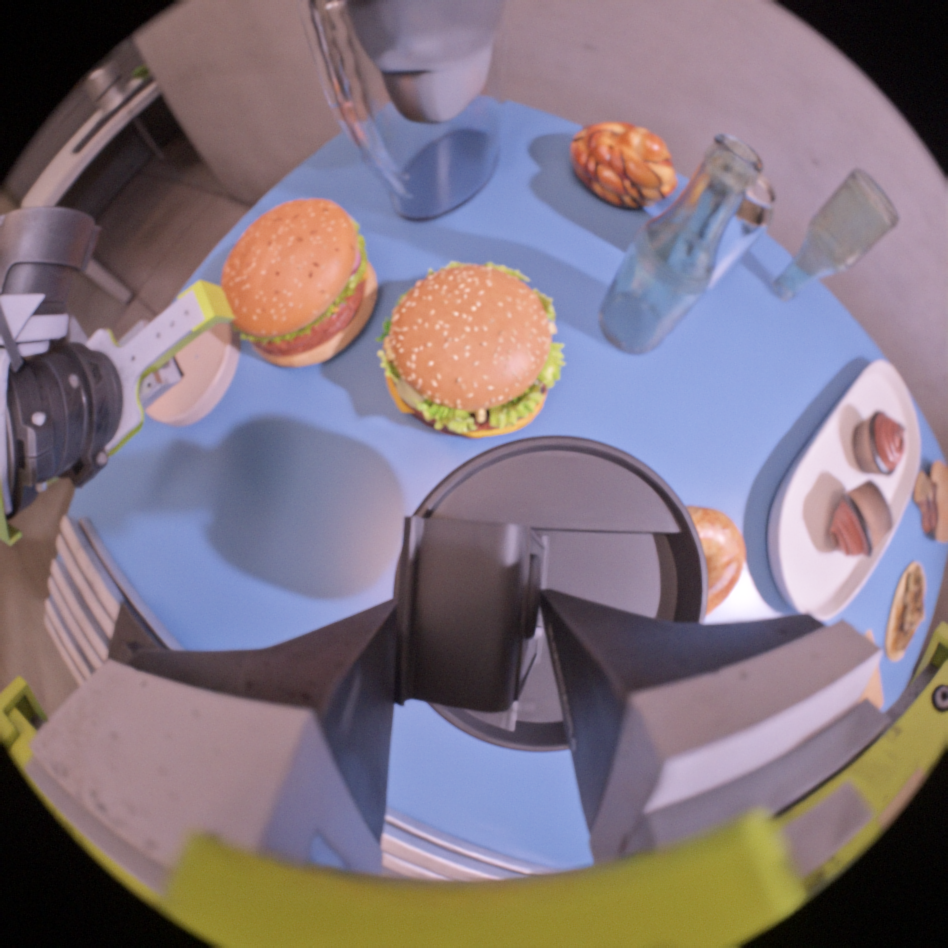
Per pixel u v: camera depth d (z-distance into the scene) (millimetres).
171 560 270
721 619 259
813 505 265
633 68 265
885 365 269
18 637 304
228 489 280
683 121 302
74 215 61
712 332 297
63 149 563
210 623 262
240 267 217
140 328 156
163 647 242
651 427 284
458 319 216
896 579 253
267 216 223
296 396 291
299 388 292
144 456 286
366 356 295
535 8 226
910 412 263
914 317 244
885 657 237
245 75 475
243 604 265
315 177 333
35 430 73
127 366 150
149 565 269
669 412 286
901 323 273
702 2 107
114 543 272
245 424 288
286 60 421
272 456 284
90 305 1199
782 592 248
